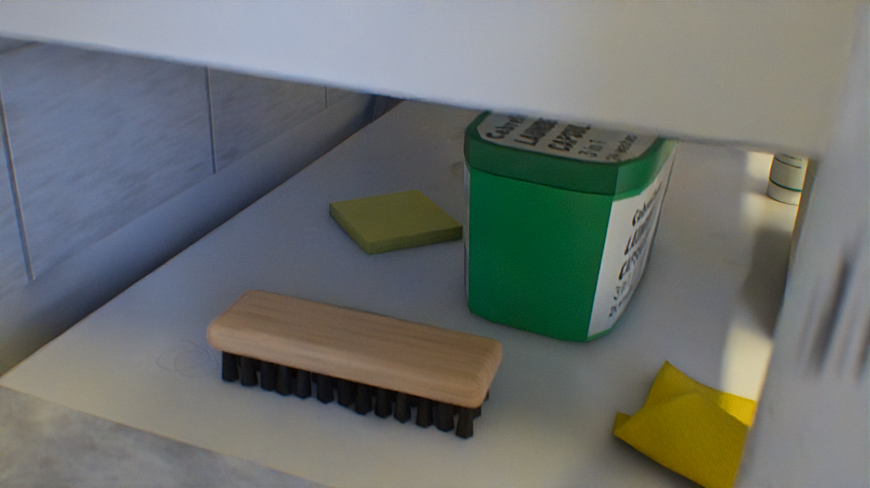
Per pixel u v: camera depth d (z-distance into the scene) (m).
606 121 0.261
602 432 0.433
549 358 0.491
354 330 0.439
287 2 0.281
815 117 0.240
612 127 0.262
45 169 0.515
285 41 0.288
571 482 0.399
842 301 0.099
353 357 0.419
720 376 0.483
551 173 0.459
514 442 0.422
